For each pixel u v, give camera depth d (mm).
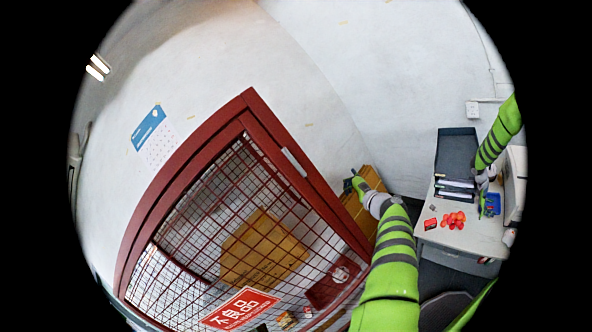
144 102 430
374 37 476
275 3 582
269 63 767
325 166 1000
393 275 101
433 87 425
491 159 110
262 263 384
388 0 230
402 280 89
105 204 259
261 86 762
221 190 704
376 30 432
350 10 413
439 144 501
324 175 1001
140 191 458
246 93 220
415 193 1046
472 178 245
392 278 98
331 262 358
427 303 278
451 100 370
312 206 310
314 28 655
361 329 58
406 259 114
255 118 248
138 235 139
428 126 601
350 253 765
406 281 85
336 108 1022
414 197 1087
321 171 987
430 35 233
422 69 411
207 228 637
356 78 789
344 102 1035
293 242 440
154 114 482
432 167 737
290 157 255
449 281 325
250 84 731
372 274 128
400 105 684
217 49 602
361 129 1113
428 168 776
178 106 554
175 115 552
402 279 90
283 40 788
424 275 558
